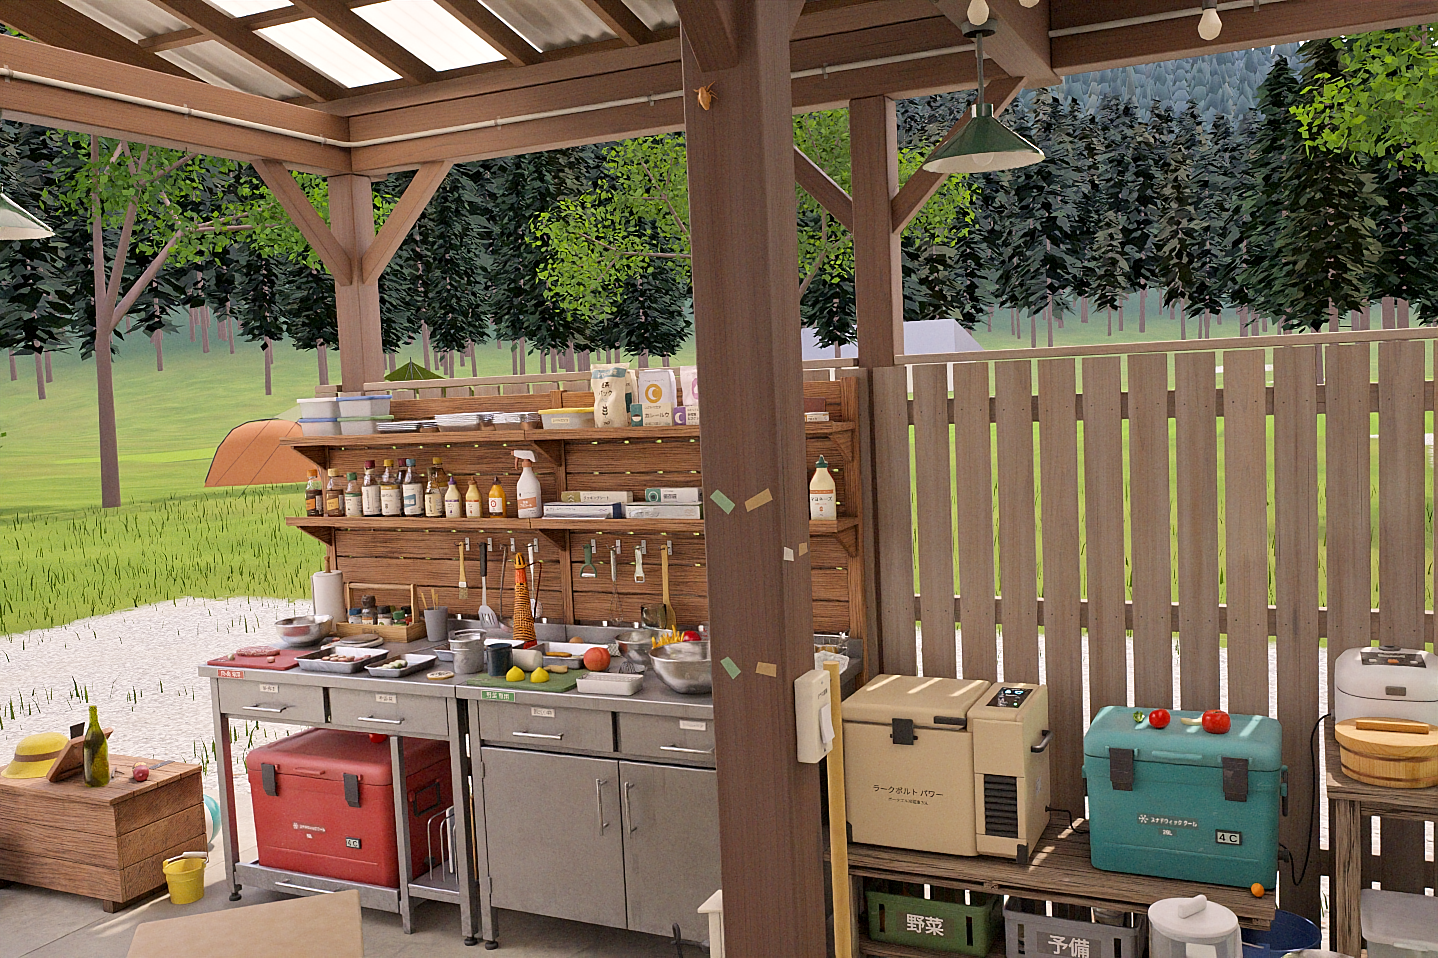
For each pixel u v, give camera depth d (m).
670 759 3.580
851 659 3.927
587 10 4.226
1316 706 3.445
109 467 21.294
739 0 1.688
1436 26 13.627
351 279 4.785
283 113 4.432
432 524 4.384
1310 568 3.418
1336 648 3.409
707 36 1.674
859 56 3.853
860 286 3.915
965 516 3.819
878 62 3.811
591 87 4.265
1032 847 3.419
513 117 4.391
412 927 4.048
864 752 3.519
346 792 4.117
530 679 3.781
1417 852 3.371
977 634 3.838
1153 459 3.568
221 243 23.585
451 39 4.501
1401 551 3.320
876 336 3.908
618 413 4.063
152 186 21.472
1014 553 3.765
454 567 4.619
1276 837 3.125
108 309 21.261
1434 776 2.834
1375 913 3.088
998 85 3.705
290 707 4.173
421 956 3.882
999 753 3.352
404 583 4.728
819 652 3.812
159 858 4.433
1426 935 2.961
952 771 3.413
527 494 4.304
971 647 3.850
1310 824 3.463
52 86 3.616
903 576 3.923
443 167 4.607
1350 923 2.915
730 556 1.773
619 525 4.056
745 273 1.722
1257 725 3.287
